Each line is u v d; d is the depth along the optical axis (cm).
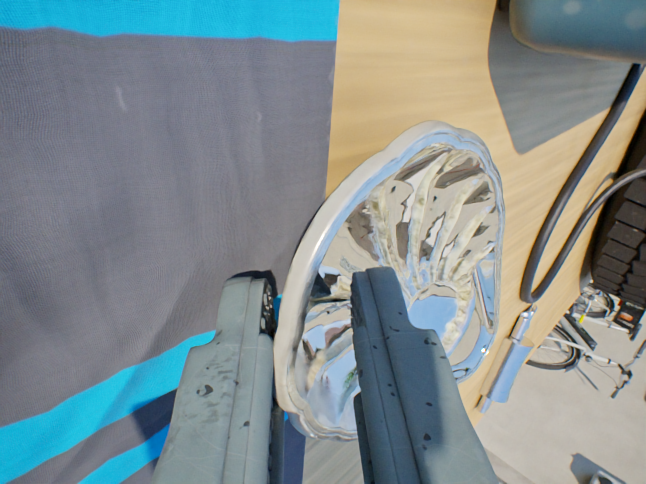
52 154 7.0
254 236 11.3
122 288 9.0
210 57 8.4
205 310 11.0
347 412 12.9
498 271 17.4
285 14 9.2
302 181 11.8
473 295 19.4
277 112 10.1
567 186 34.7
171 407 11.6
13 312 7.6
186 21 7.8
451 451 6.0
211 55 8.4
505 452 300.2
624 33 12.3
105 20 6.8
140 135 8.0
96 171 7.7
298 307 7.9
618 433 321.6
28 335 8.0
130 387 10.2
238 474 6.0
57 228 7.6
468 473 5.8
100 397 9.7
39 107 6.7
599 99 32.5
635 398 355.0
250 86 9.3
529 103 22.2
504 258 31.0
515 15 14.3
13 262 7.3
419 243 14.8
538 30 13.9
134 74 7.5
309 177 11.9
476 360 22.2
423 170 10.9
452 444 6.1
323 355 11.4
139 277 9.2
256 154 10.2
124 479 11.4
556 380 367.7
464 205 14.0
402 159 8.5
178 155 8.7
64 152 7.2
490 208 14.1
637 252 55.9
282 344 8.3
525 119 22.7
